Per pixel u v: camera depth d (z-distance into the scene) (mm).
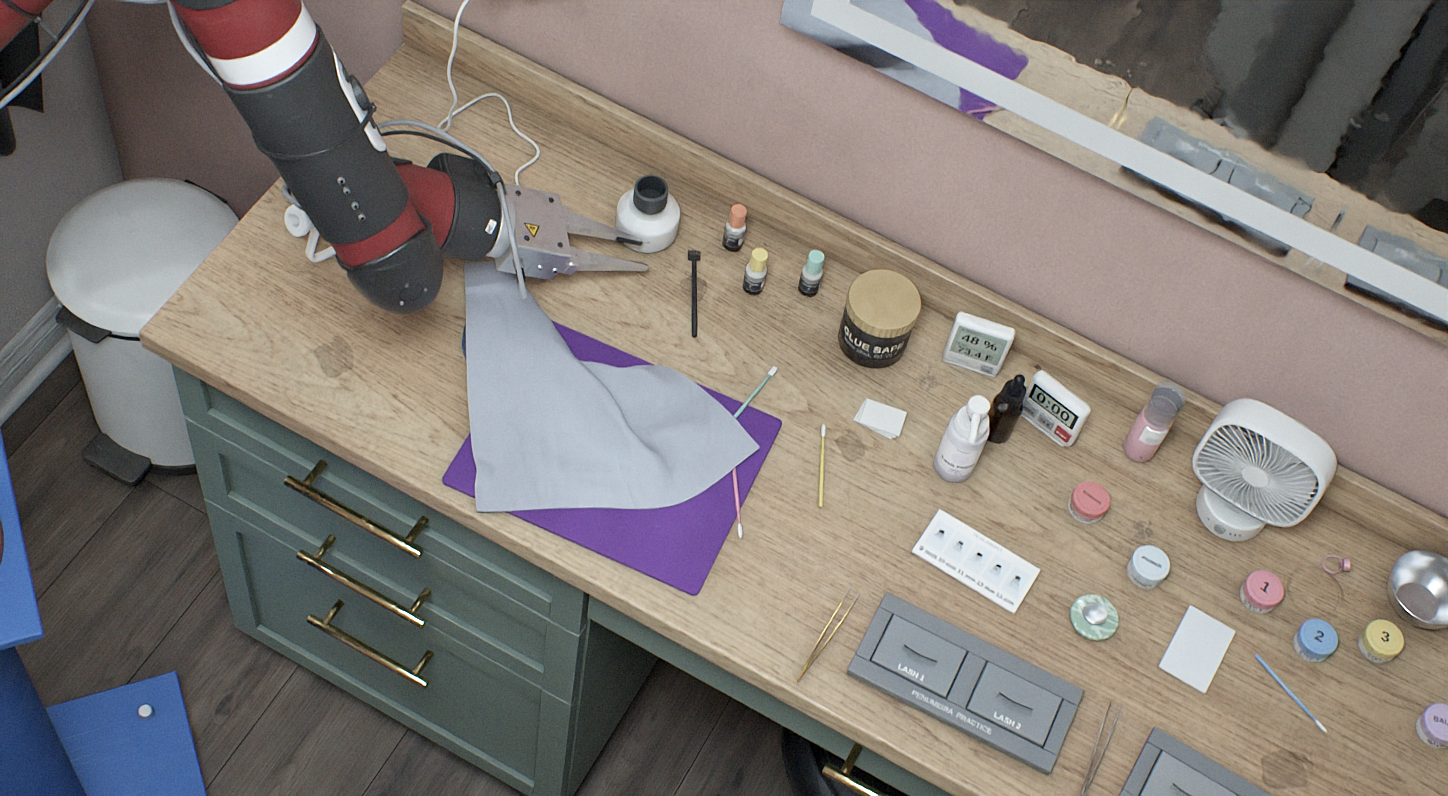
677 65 1964
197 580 2619
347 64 2259
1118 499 1928
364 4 2153
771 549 1845
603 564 1813
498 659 2124
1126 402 1985
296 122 1502
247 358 1889
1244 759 1785
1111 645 1834
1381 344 1765
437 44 2114
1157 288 1857
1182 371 1930
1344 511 1943
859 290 1936
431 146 2067
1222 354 1882
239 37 1439
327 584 2235
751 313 1998
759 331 1986
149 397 2528
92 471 2691
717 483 1873
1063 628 1838
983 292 1976
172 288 2413
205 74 2433
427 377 1903
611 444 1868
